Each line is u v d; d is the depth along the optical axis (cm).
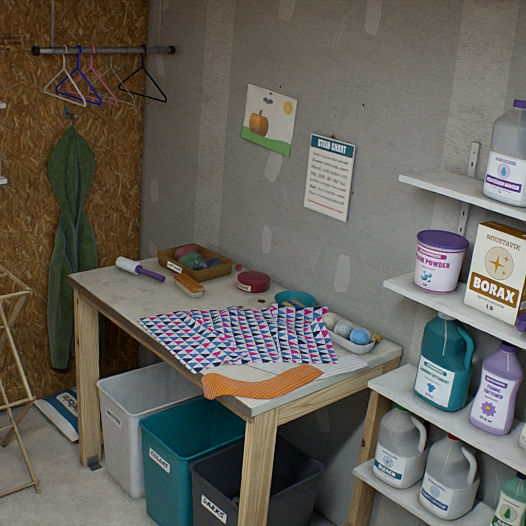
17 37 276.4
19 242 306.8
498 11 185.0
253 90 267.4
